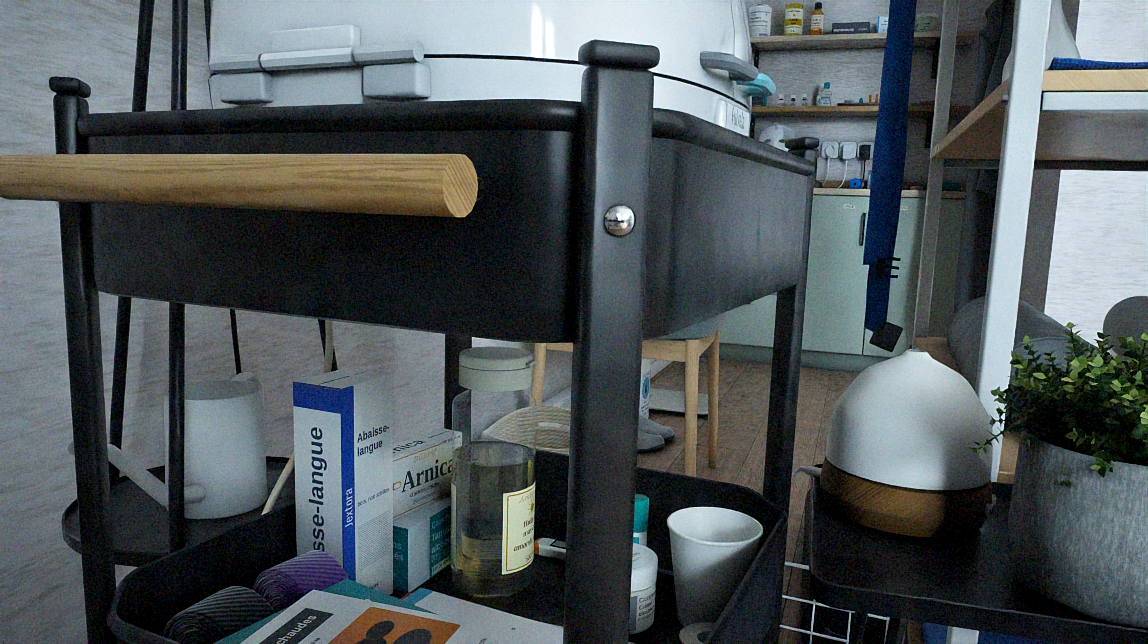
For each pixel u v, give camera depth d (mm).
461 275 317
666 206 322
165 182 311
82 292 430
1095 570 495
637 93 289
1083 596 504
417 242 324
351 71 366
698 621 615
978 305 1398
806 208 622
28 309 870
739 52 468
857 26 3750
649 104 292
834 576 562
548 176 301
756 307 3860
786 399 644
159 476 829
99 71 927
